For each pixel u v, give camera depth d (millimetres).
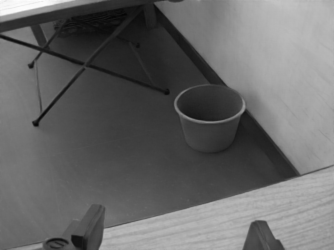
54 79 1583
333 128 747
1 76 1642
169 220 262
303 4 676
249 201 270
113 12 1852
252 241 166
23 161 1211
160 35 1822
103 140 1266
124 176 1136
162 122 1317
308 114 831
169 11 1691
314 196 268
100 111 1389
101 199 1071
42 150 1247
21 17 824
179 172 1134
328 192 269
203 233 251
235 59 1142
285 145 1018
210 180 1101
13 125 1361
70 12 854
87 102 1438
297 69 803
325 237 239
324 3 612
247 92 1152
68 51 1767
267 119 1077
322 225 247
